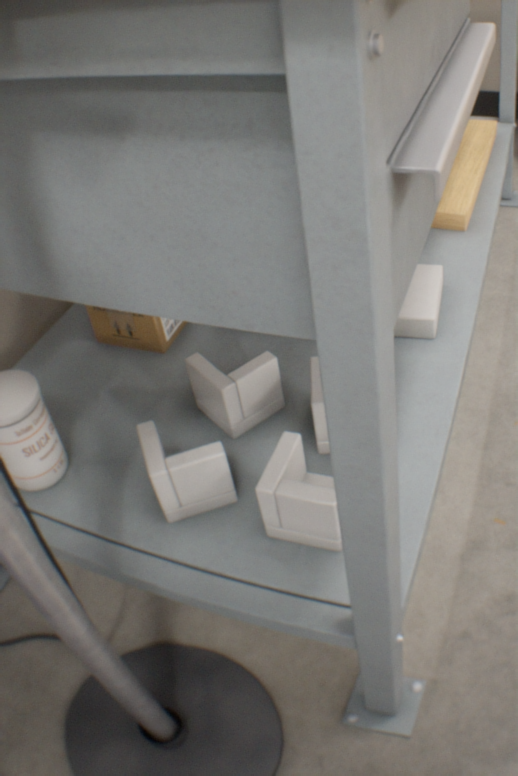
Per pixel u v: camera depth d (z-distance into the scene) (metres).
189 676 0.761
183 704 0.717
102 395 0.956
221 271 0.475
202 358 0.884
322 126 0.341
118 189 0.466
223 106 0.410
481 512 1.006
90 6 0.356
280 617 0.636
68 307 1.265
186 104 0.417
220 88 0.404
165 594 0.679
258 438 0.870
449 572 0.914
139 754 0.640
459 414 1.203
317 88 0.332
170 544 0.722
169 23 0.348
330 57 0.322
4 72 0.396
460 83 0.548
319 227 0.371
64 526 0.743
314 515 0.682
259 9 0.330
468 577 0.903
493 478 1.065
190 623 0.855
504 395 1.235
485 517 0.997
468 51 0.632
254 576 0.682
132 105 0.429
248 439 0.870
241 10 0.333
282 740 0.679
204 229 0.461
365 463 0.457
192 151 0.432
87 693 0.724
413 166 0.413
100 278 0.516
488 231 1.295
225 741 0.670
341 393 0.429
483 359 1.330
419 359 0.989
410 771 0.636
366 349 0.404
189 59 0.355
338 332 0.404
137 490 0.796
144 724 0.622
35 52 0.382
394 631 0.588
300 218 0.433
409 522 0.737
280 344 1.042
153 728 0.630
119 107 0.432
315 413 0.804
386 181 0.387
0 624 0.823
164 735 0.646
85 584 0.909
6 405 0.741
